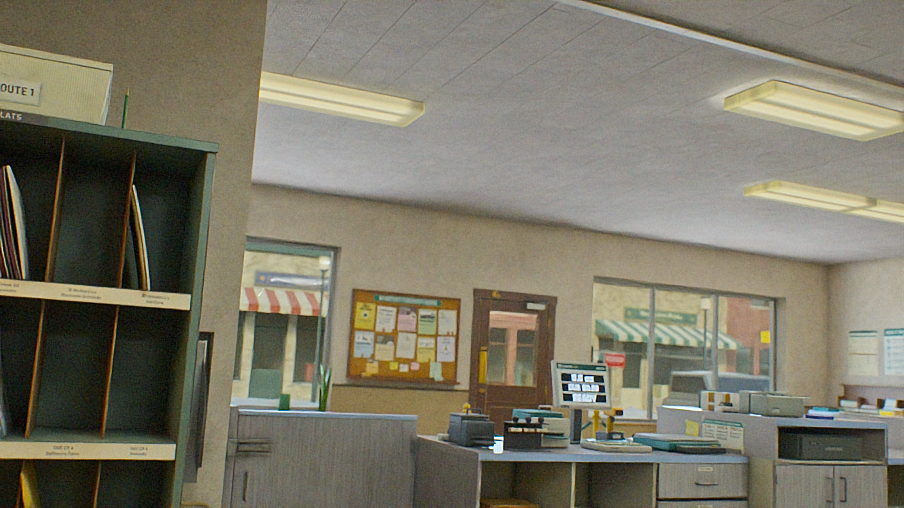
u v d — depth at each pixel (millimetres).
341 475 3935
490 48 4585
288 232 8663
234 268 3756
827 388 11565
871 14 3903
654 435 4206
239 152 3820
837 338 11521
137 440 1536
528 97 5365
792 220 8807
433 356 9170
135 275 1788
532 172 7364
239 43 3874
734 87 4968
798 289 11536
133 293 1520
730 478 4001
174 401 1643
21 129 1510
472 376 9336
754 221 8980
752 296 11414
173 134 3708
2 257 1468
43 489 1674
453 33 4409
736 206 8277
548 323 9818
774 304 11565
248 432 3779
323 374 8295
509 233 9744
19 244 1433
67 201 1748
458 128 6147
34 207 1721
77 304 1736
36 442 1431
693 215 8847
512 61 4758
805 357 11456
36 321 1701
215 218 3745
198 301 1561
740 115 5476
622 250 10382
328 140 6692
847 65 4531
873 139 5828
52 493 1680
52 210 1735
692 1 3878
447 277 9357
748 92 4977
